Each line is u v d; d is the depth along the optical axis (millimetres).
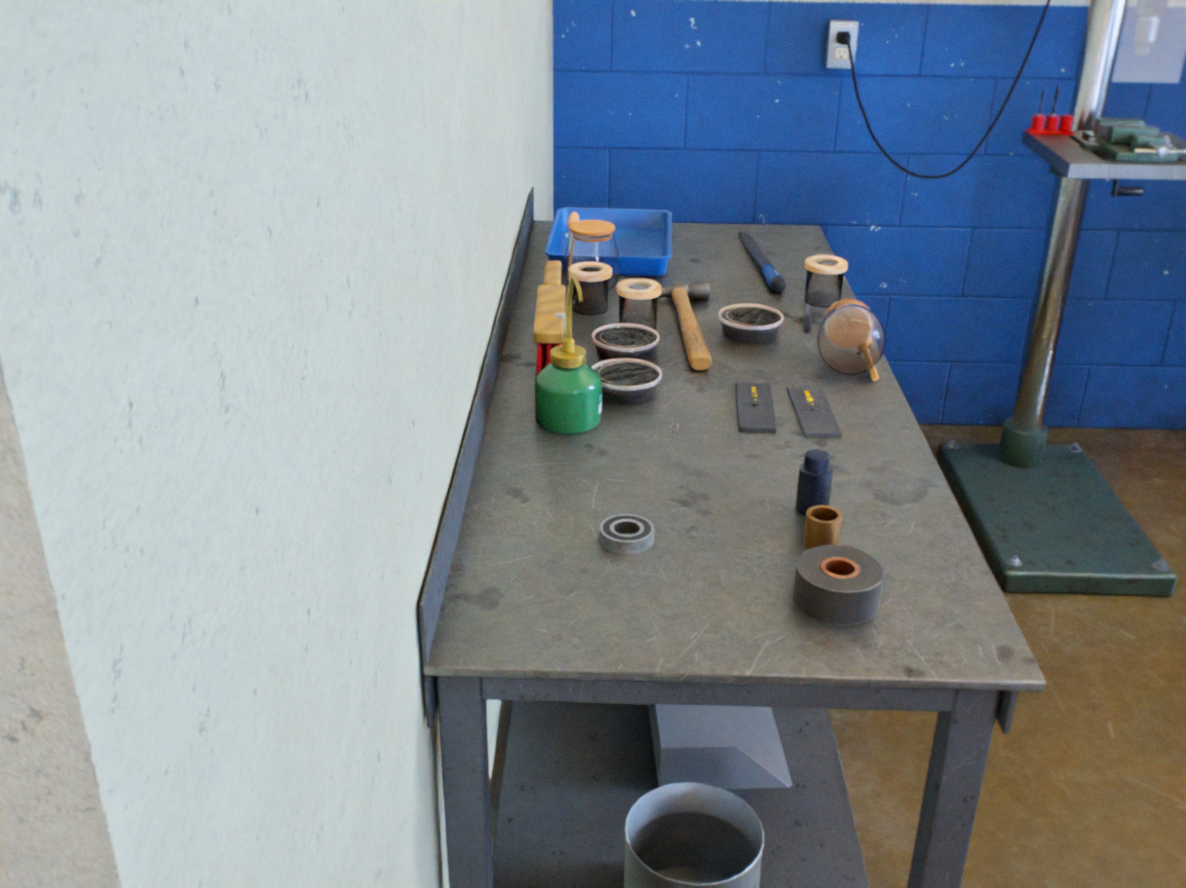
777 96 3188
